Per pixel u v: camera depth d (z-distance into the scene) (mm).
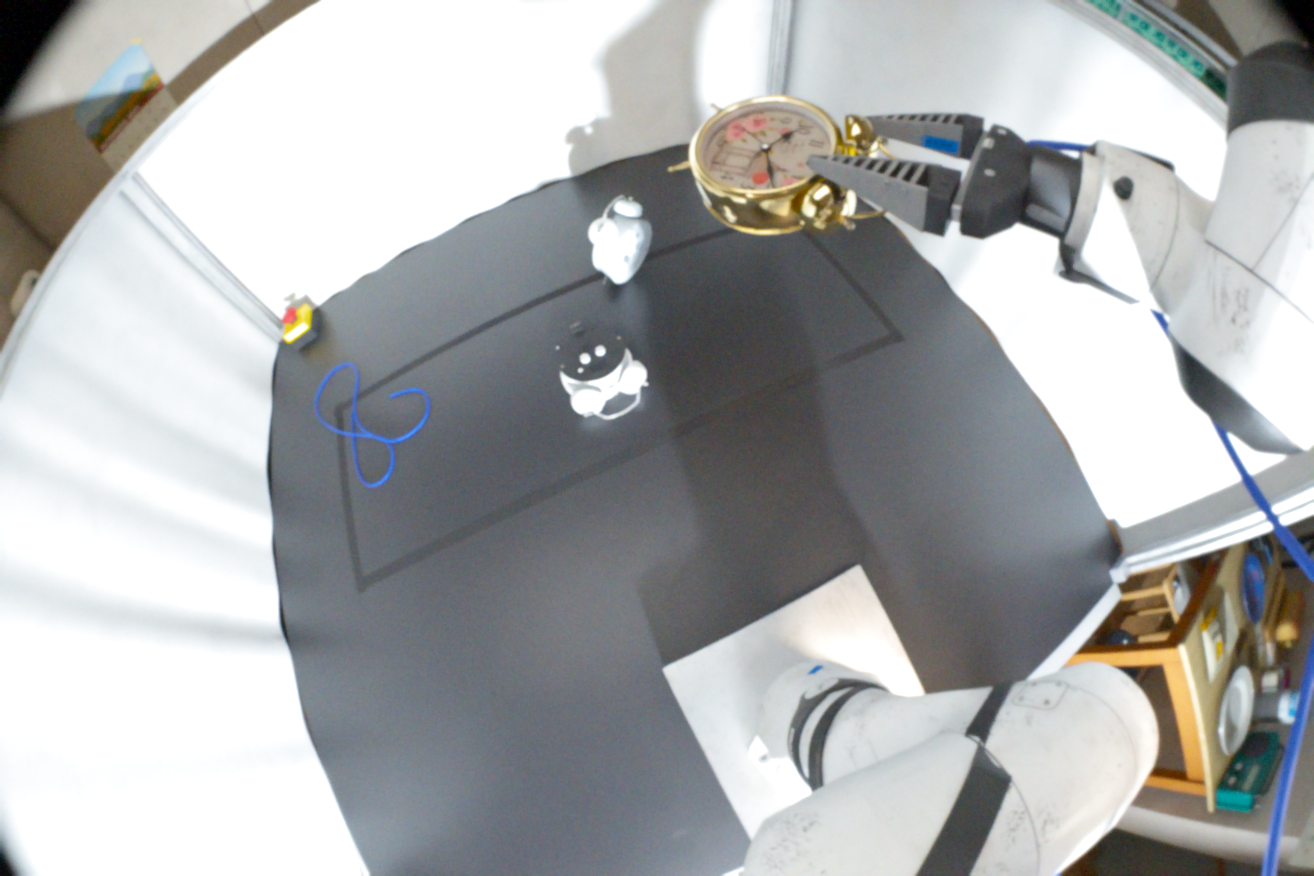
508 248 775
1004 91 368
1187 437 345
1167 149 201
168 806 174
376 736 481
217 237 481
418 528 586
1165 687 910
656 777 466
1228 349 73
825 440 605
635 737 485
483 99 599
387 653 523
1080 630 486
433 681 511
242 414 594
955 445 595
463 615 542
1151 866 702
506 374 667
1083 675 159
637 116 772
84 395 217
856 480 584
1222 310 72
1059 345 531
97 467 237
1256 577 504
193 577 379
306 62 339
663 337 676
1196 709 455
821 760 275
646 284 717
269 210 522
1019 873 97
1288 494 179
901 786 149
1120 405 458
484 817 446
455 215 805
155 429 362
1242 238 51
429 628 536
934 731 218
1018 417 607
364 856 409
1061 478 568
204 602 389
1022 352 614
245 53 237
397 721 490
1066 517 545
